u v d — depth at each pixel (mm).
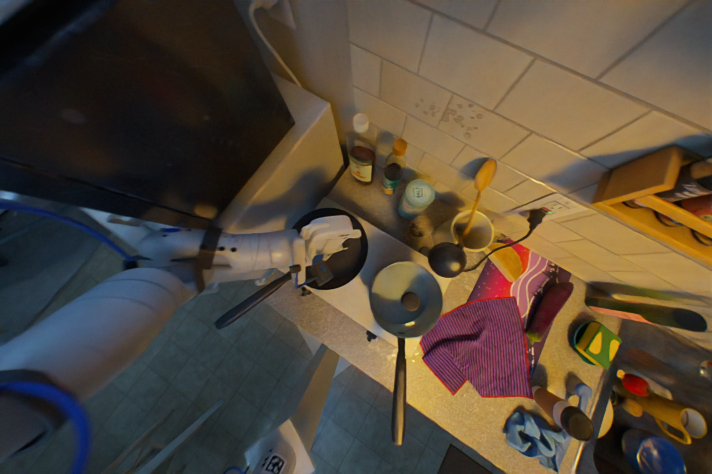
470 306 546
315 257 358
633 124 228
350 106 484
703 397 565
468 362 509
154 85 206
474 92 293
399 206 576
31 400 104
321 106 445
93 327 137
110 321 145
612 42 187
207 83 245
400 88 356
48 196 185
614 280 497
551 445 441
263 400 1281
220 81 256
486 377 511
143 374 1312
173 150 251
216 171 318
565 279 564
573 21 189
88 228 162
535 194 397
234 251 276
